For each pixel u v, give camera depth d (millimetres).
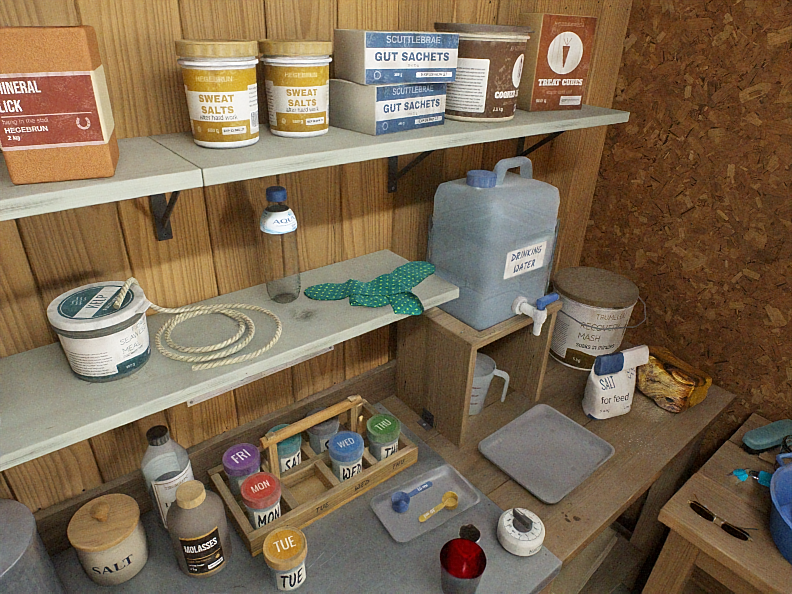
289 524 975
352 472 1078
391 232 1176
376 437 1103
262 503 941
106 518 869
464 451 1205
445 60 830
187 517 847
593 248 1722
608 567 1651
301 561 863
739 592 1082
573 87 1117
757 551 1045
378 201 1117
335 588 899
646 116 1463
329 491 1032
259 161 658
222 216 910
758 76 1220
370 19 936
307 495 1065
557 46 1053
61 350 790
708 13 1265
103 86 580
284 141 761
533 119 1010
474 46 882
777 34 1166
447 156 1192
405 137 811
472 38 877
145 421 970
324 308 931
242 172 649
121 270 835
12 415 658
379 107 796
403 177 1135
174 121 798
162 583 893
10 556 707
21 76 498
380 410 1321
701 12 1277
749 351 1414
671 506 1147
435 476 1129
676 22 1330
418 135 829
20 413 662
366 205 1101
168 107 784
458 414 1173
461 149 1211
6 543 721
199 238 899
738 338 1428
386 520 1027
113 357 707
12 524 750
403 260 1125
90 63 518
